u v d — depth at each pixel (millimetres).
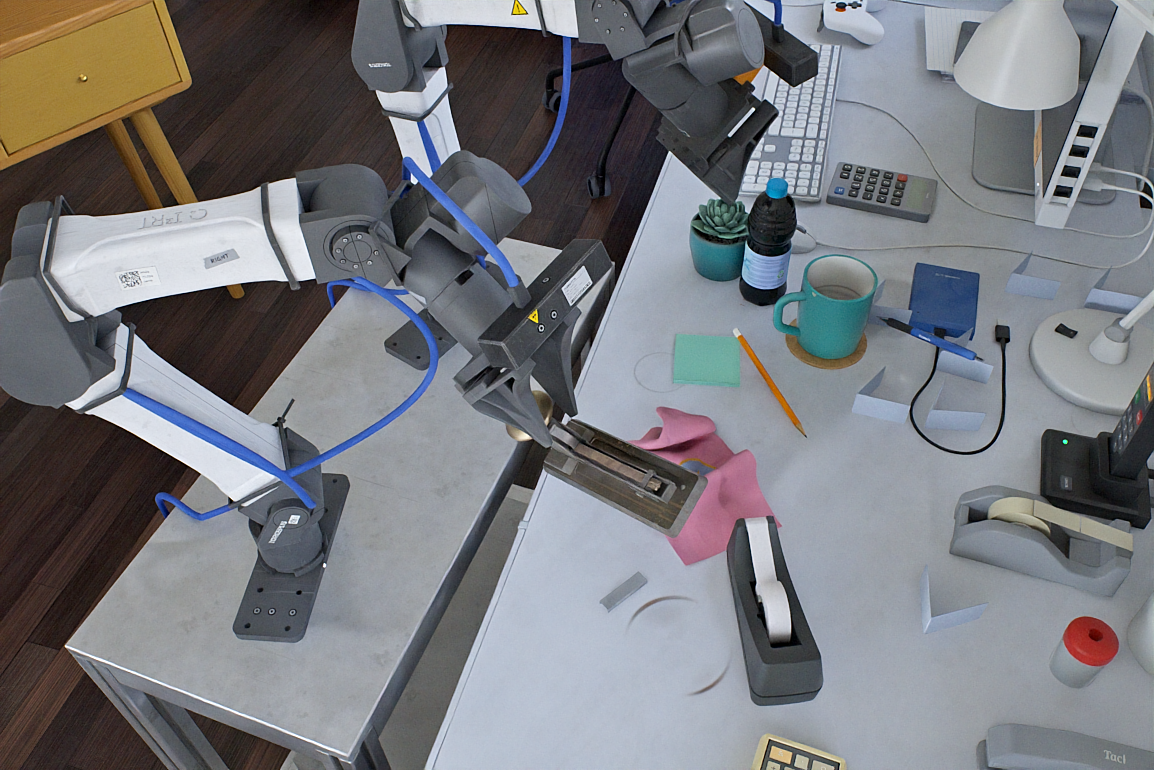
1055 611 925
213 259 719
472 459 1112
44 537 1928
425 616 982
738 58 860
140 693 1035
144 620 982
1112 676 880
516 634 922
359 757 909
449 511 1064
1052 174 1163
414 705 1412
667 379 1139
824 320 1103
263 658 951
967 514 966
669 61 883
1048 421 1083
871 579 953
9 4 1822
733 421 1094
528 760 841
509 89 3018
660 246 1303
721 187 1027
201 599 997
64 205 737
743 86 971
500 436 1134
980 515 977
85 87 1863
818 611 931
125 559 1889
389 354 1229
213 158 2802
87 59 1839
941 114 1502
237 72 3126
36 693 1706
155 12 1885
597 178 2573
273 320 2337
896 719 858
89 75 1856
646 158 2753
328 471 1105
